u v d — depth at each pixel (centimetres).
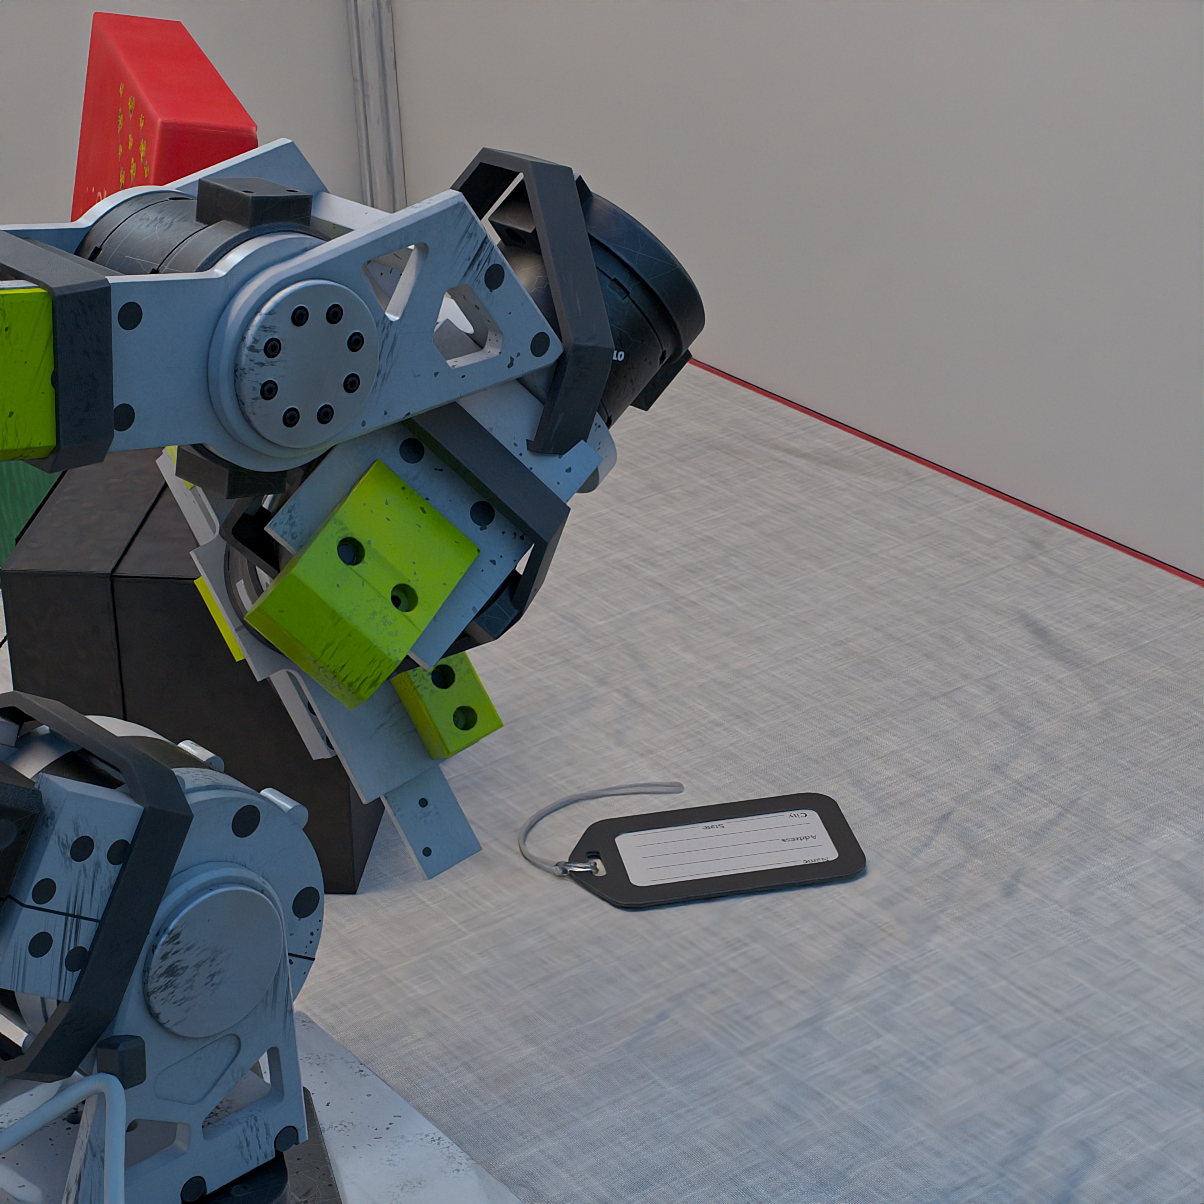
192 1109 70.8
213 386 64.8
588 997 94.8
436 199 67.7
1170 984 94.1
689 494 133.0
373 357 67.0
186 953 68.7
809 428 139.8
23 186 155.8
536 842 104.3
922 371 133.7
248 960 70.2
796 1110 88.6
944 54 125.8
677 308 75.2
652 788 107.2
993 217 126.3
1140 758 108.1
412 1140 86.5
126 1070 67.6
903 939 97.3
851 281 136.1
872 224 133.5
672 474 135.3
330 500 71.0
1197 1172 84.9
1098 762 108.0
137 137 122.1
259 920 70.0
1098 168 119.9
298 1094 73.3
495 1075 91.0
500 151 73.8
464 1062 91.7
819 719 112.1
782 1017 93.3
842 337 138.0
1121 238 120.0
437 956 97.6
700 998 94.5
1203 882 99.8
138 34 132.5
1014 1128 87.3
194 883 68.6
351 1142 86.5
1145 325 120.4
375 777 83.4
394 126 166.8
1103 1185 84.5
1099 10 117.1
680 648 118.3
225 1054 71.2
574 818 105.8
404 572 70.2
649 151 146.8
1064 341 124.9
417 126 165.6
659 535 128.9
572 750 110.6
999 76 123.2
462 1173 84.9
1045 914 98.3
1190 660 115.3
